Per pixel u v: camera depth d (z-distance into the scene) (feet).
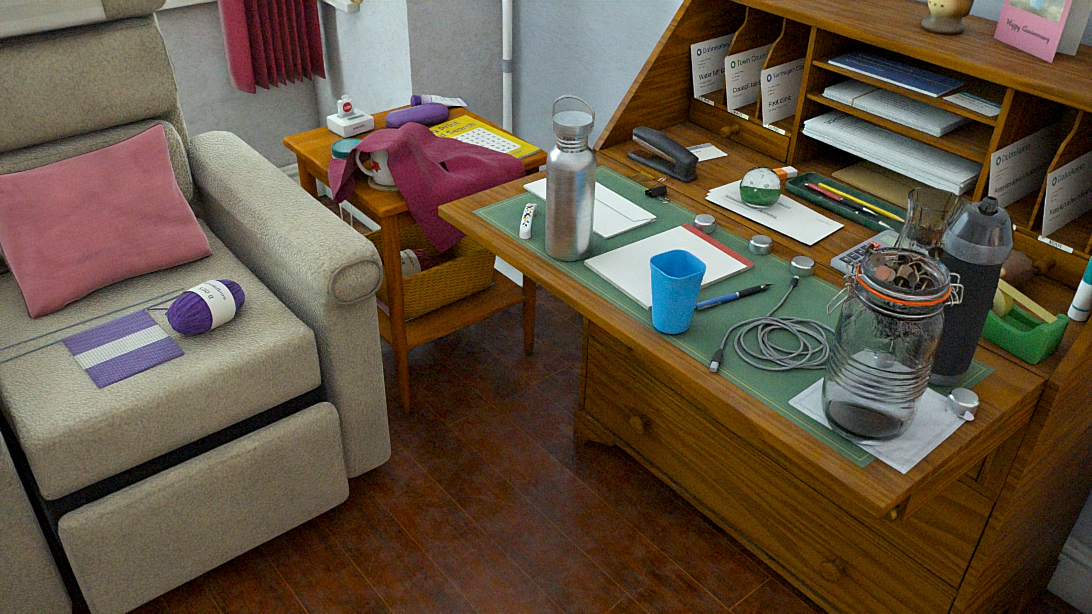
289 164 9.892
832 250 4.696
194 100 8.909
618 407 6.443
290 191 5.970
